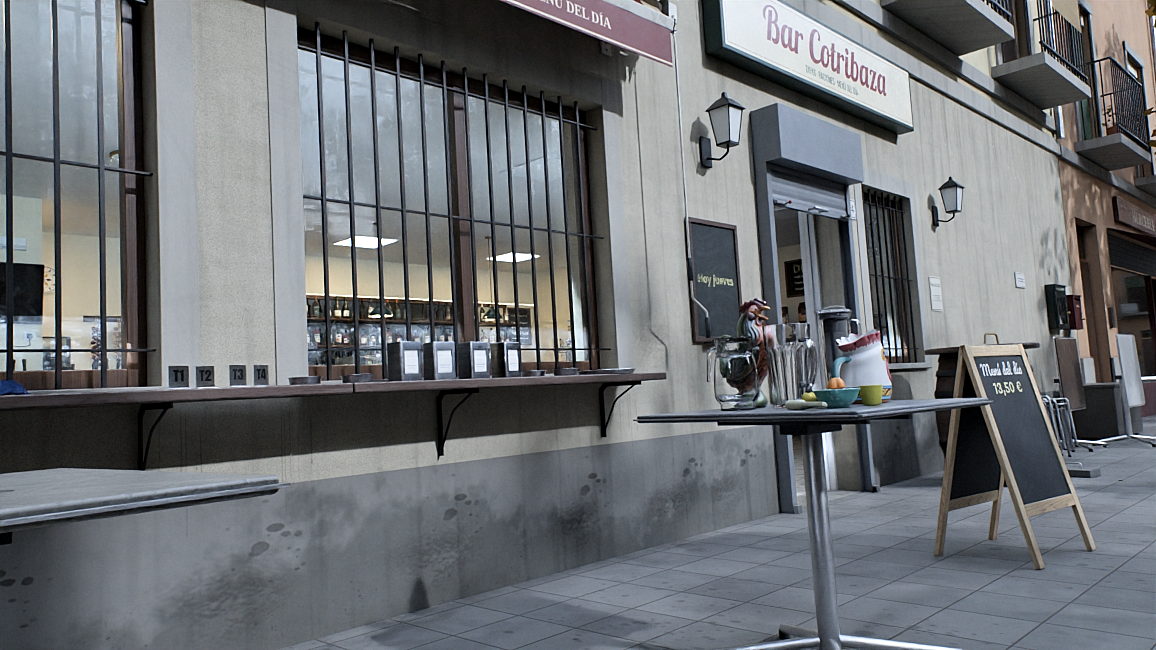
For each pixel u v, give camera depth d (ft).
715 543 14.077
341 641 9.515
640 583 11.468
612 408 13.299
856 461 19.690
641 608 10.157
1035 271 30.688
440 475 11.141
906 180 23.250
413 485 10.826
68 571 8.026
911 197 23.321
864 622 9.104
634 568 12.453
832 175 18.949
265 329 9.635
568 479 12.819
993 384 12.042
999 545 12.776
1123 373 26.975
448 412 11.349
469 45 12.267
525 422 12.324
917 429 22.070
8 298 8.013
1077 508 12.201
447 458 11.261
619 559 13.180
